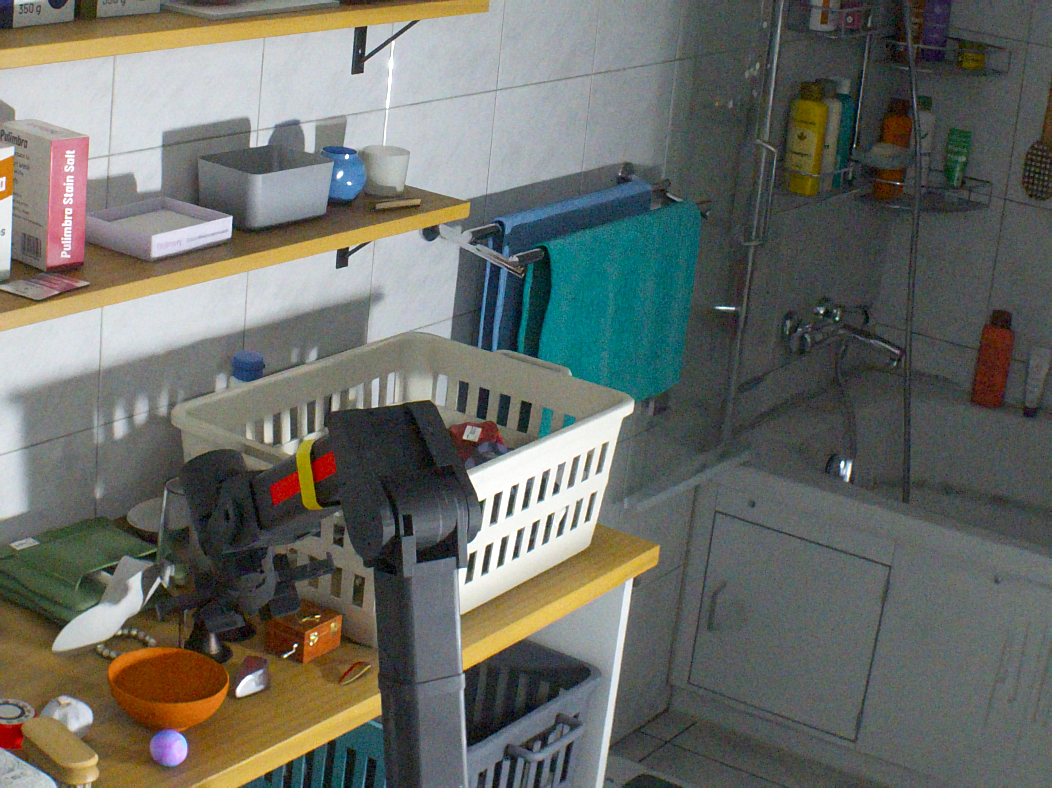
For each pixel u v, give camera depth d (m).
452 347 2.499
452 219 2.454
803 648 3.504
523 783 2.562
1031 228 3.920
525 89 2.877
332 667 2.015
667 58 3.197
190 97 2.306
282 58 2.427
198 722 1.826
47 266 2.001
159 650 1.903
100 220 2.119
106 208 2.230
